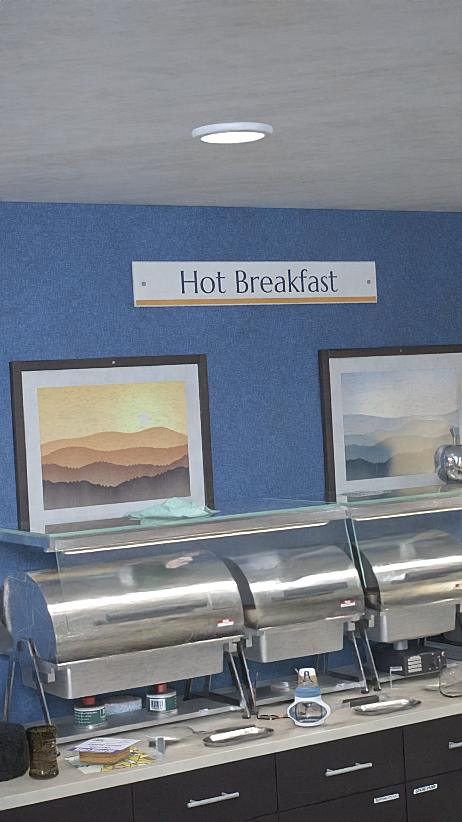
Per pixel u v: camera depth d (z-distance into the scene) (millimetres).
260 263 4754
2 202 4308
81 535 3858
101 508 4446
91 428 4433
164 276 4566
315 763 4023
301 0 2249
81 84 2764
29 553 4332
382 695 4321
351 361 4949
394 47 2599
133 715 4223
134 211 4538
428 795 4228
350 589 4217
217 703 4323
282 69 2728
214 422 4675
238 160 3779
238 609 4182
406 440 5066
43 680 3930
